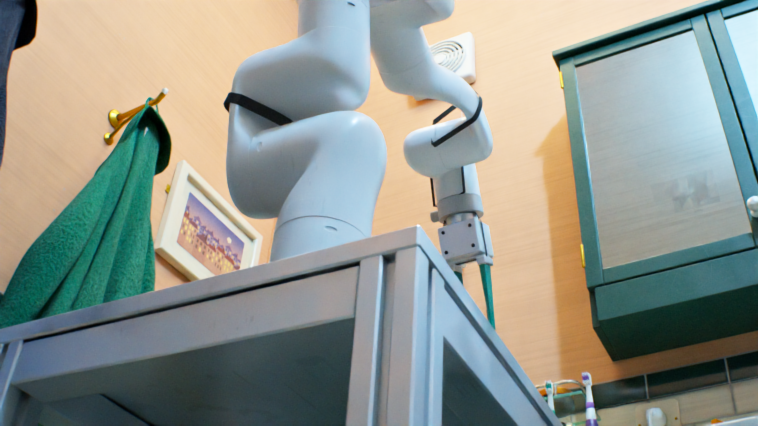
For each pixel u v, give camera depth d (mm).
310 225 724
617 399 1448
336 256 490
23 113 1497
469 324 524
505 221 1845
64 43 1647
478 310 543
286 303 488
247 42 2362
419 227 475
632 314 1370
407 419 400
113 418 662
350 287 473
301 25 885
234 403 656
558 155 1884
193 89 2050
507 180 1916
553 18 2182
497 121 2050
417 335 432
